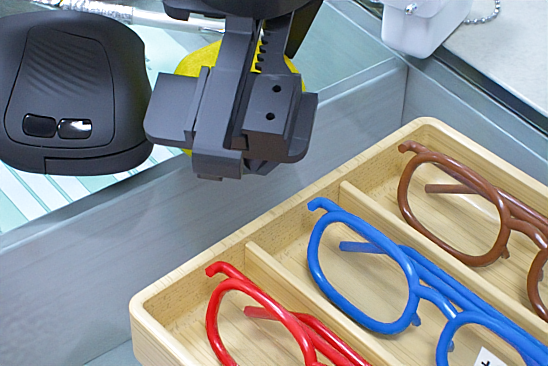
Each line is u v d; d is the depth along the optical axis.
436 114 0.582
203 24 0.572
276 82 0.387
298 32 0.488
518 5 0.604
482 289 0.416
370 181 0.475
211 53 0.470
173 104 0.401
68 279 0.513
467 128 0.565
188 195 0.532
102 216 0.502
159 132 0.394
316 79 0.667
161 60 0.740
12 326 0.507
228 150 0.365
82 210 0.510
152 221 0.526
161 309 0.413
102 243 0.513
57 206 0.634
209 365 0.412
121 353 0.563
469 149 0.470
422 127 0.482
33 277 0.497
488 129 0.551
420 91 0.585
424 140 0.488
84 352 0.551
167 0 0.394
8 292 0.493
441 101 0.574
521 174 0.457
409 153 0.486
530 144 0.553
